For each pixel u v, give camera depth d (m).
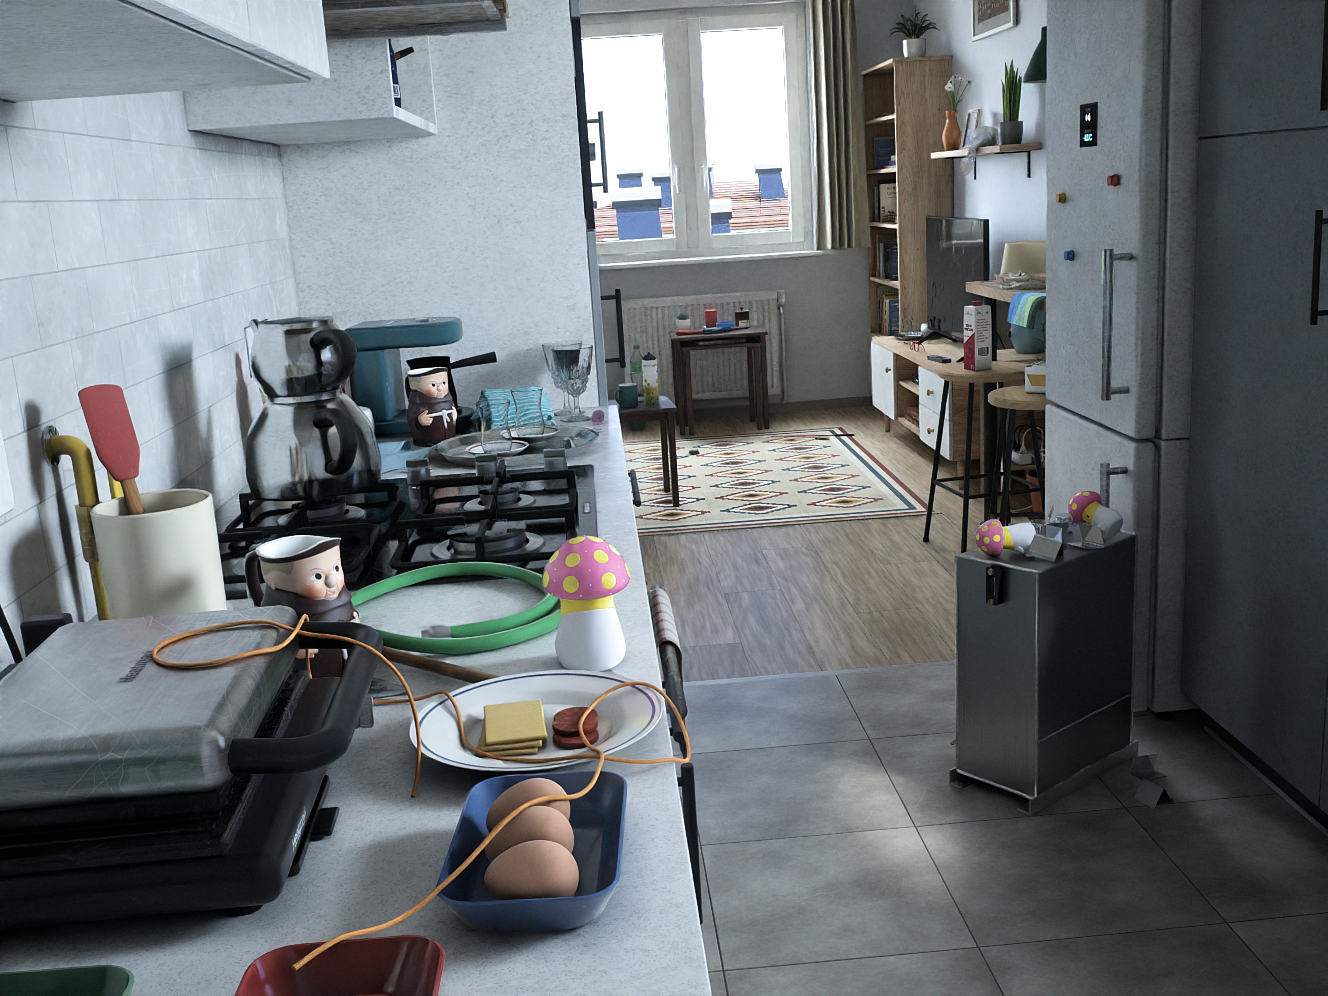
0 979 0.677
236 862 0.775
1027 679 2.686
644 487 5.943
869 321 7.617
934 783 2.890
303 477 1.703
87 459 1.350
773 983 2.202
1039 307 4.048
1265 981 2.115
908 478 5.815
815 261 7.518
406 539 1.582
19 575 1.257
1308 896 2.350
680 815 0.894
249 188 2.238
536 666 1.196
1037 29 5.321
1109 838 2.604
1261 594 2.625
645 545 4.988
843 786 2.905
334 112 1.915
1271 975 2.130
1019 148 5.376
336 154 2.499
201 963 0.750
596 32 7.212
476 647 1.235
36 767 0.772
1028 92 5.488
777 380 7.564
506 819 0.794
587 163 2.534
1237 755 2.911
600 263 7.524
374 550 1.614
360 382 2.410
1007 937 2.290
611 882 0.765
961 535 4.851
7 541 1.237
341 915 0.793
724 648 3.823
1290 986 2.098
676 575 4.575
